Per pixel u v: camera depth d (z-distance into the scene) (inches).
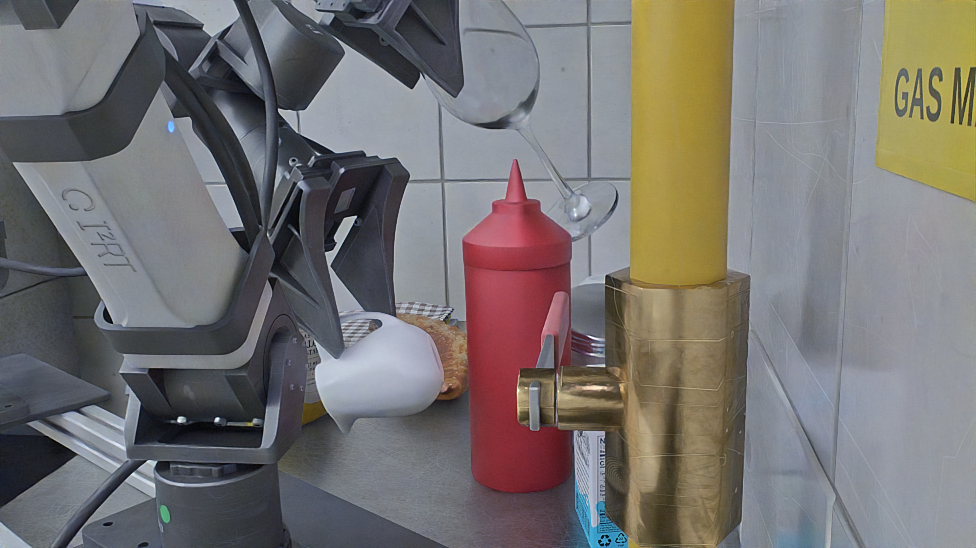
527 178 48.19
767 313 16.68
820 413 12.18
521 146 47.84
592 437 21.61
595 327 27.54
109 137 12.77
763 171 17.24
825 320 11.90
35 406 29.64
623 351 11.64
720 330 11.04
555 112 47.18
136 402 18.08
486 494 25.58
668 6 10.49
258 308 17.40
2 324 46.80
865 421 9.88
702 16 10.46
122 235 14.25
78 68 11.87
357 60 48.14
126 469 19.01
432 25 22.43
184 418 18.31
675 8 10.46
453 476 26.81
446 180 48.93
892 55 8.78
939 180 7.47
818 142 12.37
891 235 8.95
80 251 14.77
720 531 11.79
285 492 22.84
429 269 50.11
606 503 12.57
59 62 11.69
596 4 45.69
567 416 11.95
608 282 11.83
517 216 24.60
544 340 14.06
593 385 11.90
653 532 11.71
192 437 18.58
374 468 27.53
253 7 24.38
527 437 25.17
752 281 18.64
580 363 27.94
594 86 46.60
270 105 21.53
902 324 8.58
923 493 7.96
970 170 6.78
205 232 15.93
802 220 13.46
